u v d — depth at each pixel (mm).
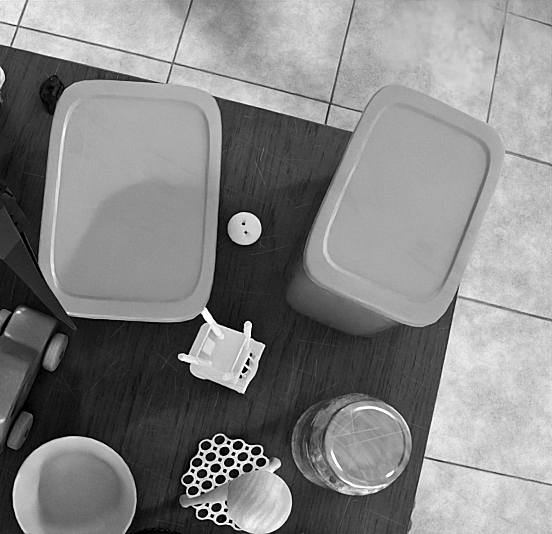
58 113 709
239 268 809
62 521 740
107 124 714
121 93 718
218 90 1663
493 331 1636
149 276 695
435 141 652
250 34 1691
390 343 812
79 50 1647
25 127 810
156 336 789
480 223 642
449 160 650
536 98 1736
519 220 1683
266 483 509
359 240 631
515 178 1698
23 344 738
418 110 653
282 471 779
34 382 769
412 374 809
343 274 623
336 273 623
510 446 1600
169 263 699
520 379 1625
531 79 1742
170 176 712
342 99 1687
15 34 1642
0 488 749
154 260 698
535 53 1755
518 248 1672
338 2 1725
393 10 1735
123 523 716
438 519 1561
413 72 1714
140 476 765
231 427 782
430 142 651
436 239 638
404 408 802
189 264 701
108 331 785
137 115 718
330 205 631
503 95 1728
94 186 703
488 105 1720
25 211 796
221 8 1695
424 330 817
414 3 1743
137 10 1675
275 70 1683
